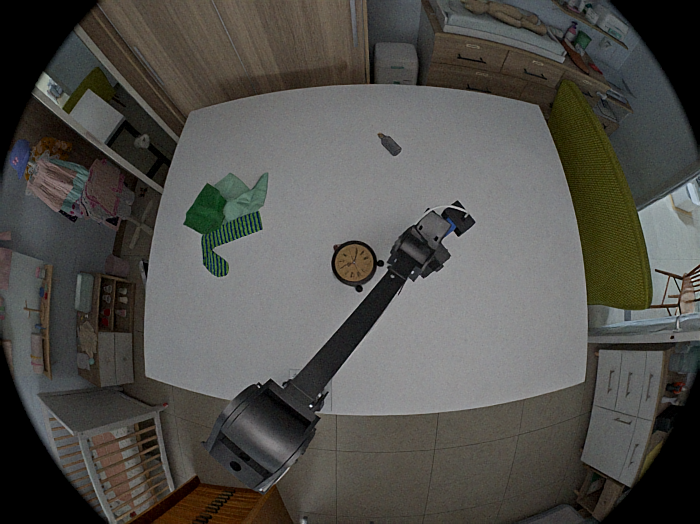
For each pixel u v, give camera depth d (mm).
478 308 777
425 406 723
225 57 992
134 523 544
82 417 760
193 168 959
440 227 542
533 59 984
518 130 911
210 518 875
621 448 734
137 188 1907
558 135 1214
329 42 955
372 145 920
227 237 869
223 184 922
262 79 1159
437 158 895
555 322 743
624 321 1379
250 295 829
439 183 873
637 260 717
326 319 800
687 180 669
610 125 1284
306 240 857
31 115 563
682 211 1496
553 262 788
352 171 900
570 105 978
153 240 902
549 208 831
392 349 769
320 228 862
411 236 504
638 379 818
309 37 919
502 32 894
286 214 881
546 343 730
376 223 855
